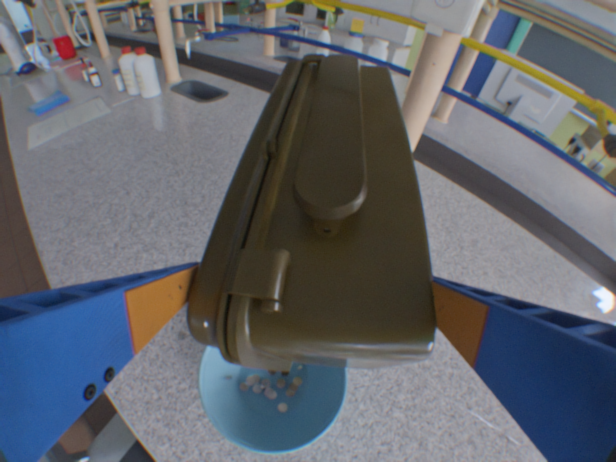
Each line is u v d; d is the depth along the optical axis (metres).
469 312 0.059
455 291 0.068
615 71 1.431
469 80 2.536
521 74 1.059
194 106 0.710
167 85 0.820
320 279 0.087
